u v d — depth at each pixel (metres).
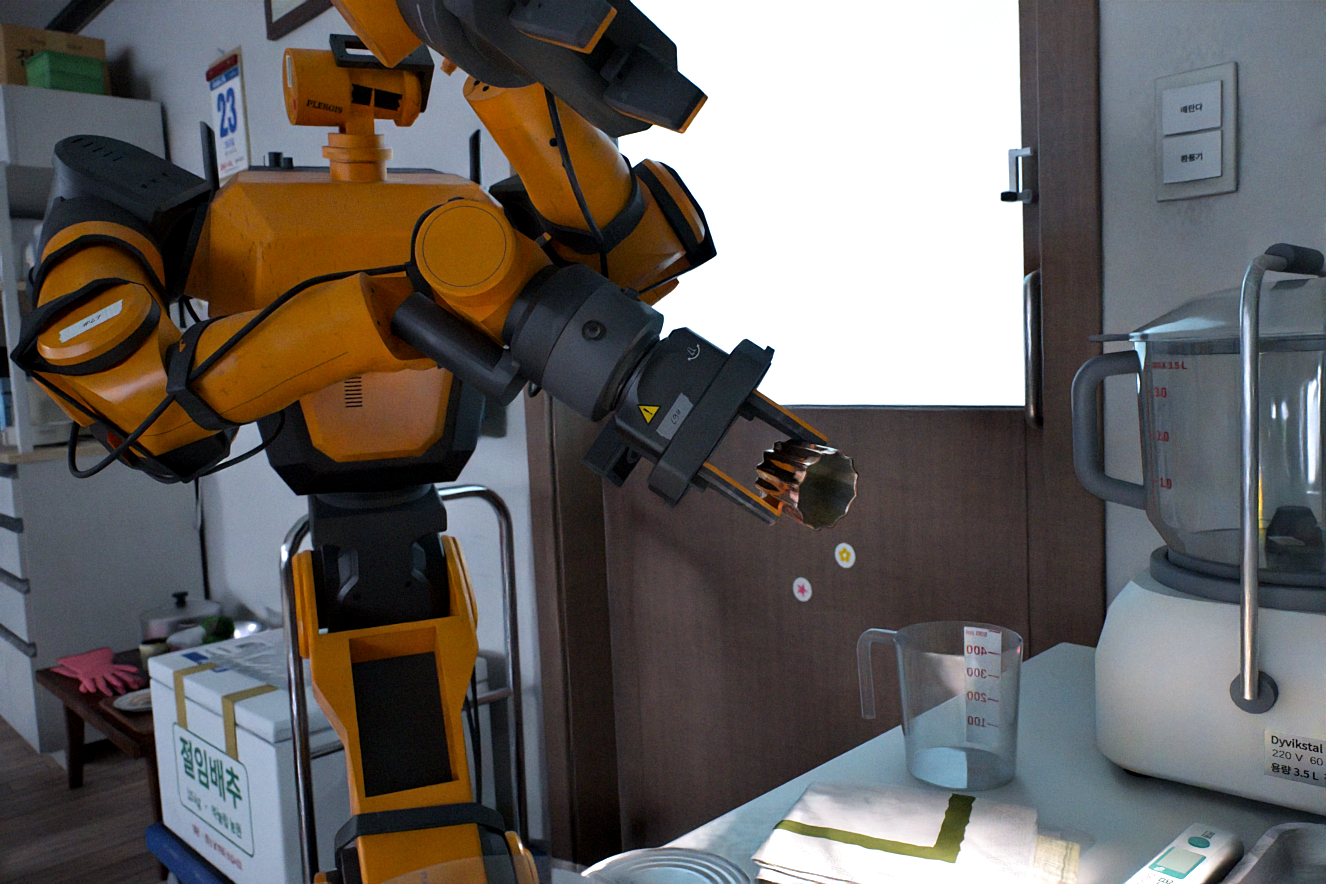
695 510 1.660
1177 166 0.966
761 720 1.599
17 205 3.214
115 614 2.808
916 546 1.364
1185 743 0.689
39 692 2.688
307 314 0.681
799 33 1.441
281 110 2.355
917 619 1.374
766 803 0.719
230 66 2.498
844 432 1.431
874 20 1.352
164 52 2.845
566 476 1.747
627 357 0.667
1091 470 0.817
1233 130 0.936
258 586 2.724
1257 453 0.628
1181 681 0.687
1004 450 1.259
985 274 1.273
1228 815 0.668
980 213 1.270
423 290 0.738
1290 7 0.901
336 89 0.902
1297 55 0.901
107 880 2.130
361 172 0.940
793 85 1.457
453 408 0.995
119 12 3.078
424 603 1.065
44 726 2.699
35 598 2.674
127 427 0.699
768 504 0.668
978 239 1.275
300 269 0.888
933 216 1.317
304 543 2.489
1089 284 1.040
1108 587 1.068
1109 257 1.035
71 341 0.666
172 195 0.886
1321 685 0.634
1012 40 1.219
